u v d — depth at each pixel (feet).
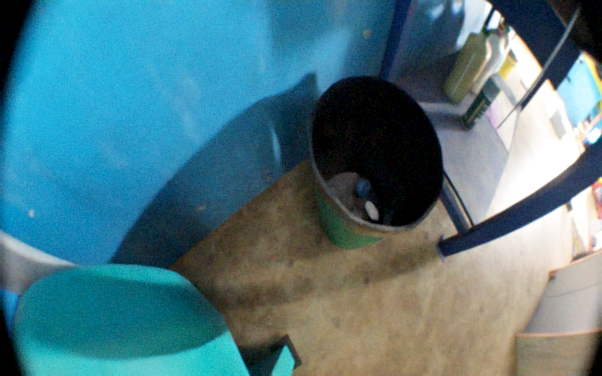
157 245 1.611
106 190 0.805
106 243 1.024
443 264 1.901
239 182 1.887
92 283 0.302
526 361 0.954
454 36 2.147
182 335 0.484
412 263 1.948
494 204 2.053
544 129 2.596
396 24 1.221
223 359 0.623
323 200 1.219
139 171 0.968
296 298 1.928
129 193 0.993
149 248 1.540
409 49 1.862
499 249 1.835
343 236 1.460
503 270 1.728
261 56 1.056
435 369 1.523
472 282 1.774
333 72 1.547
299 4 0.908
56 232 0.485
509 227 0.890
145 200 1.157
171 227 1.604
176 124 0.985
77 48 0.238
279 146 1.889
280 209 2.232
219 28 0.762
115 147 0.720
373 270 1.965
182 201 1.491
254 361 1.728
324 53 1.326
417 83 1.996
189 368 0.431
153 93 0.741
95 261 0.989
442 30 1.853
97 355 0.188
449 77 1.753
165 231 1.573
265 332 1.828
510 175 2.179
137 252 1.428
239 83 1.105
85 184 0.628
